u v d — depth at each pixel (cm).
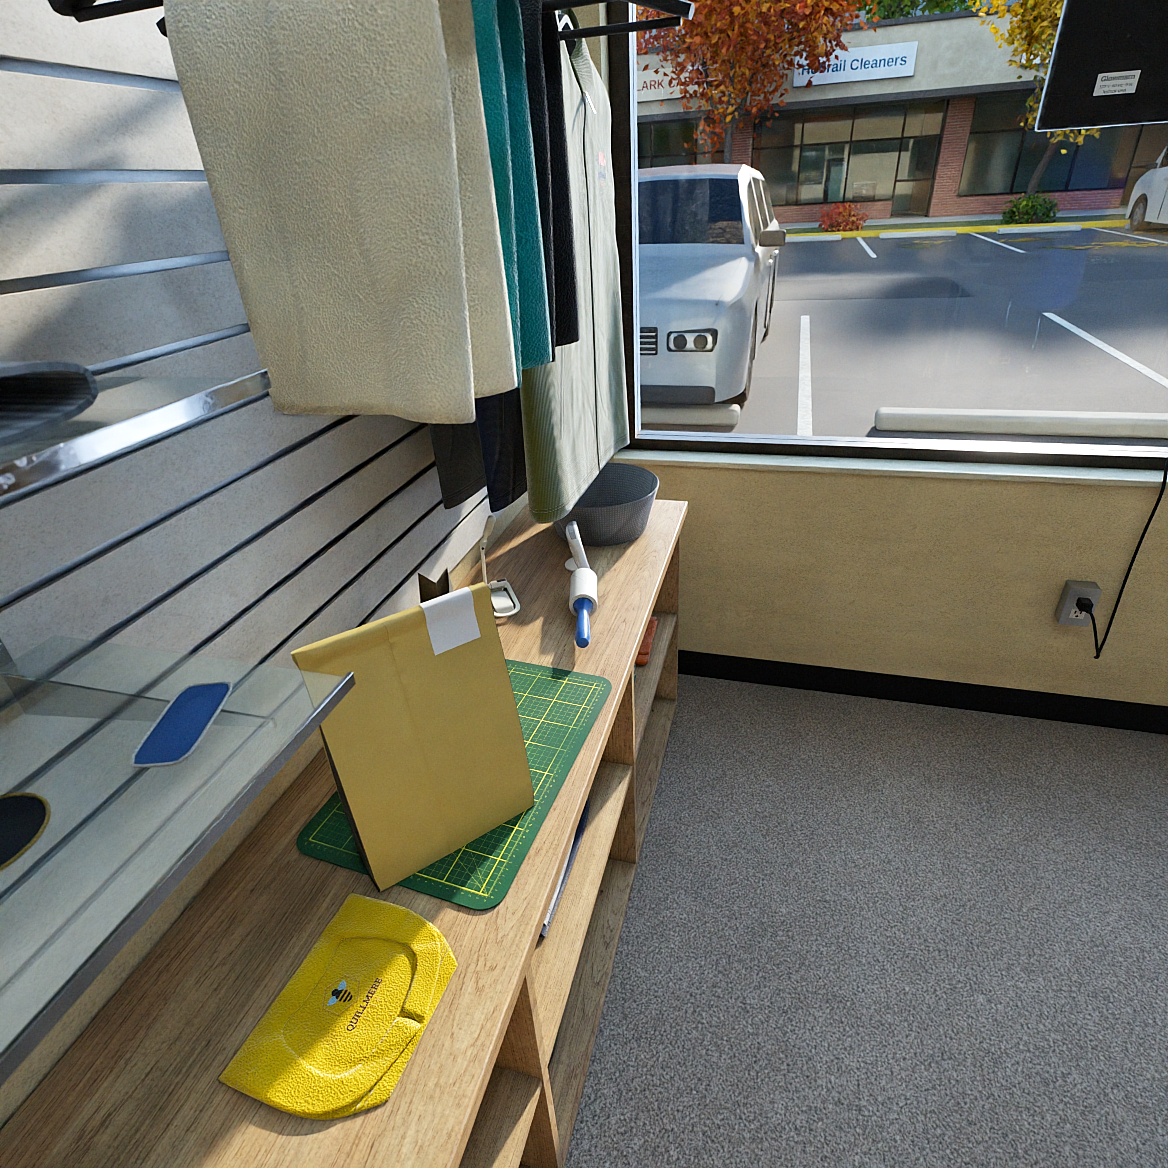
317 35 43.5
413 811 80.0
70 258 59.5
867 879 161.8
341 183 47.9
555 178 66.8
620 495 172.8
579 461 118.4
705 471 194.6
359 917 78.3
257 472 83.2
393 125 44.7
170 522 71.8
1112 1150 115.3
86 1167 59.5
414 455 118.7
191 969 74.6
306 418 90.9
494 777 85.5
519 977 72.5
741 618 215.8
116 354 64.3
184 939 77.7
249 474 82.5
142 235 65.8
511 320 58.8
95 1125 62.3
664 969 146.0
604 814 131.3
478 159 49.7
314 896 81.6
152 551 70.1
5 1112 63.2
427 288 48.5
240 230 51.4
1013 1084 124.3
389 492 112.1
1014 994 137.7
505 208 55.2
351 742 73.8
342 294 52.1
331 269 51.3
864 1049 130.6
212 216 73.4
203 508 75.8
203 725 48.7
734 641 220.8
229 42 45.1
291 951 75.7
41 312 57.6
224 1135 61.0
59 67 58.3
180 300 70.5
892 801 181.3
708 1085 126.9
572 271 71.9
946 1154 116.1
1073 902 154.0
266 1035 67.8
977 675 203.5
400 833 79.9
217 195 50.4
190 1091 64.2
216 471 77.1
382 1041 66.6
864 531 190.8
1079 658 192.4
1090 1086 123.4
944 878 160.9
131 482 67.1
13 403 36.5
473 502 143.8
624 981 144.3
